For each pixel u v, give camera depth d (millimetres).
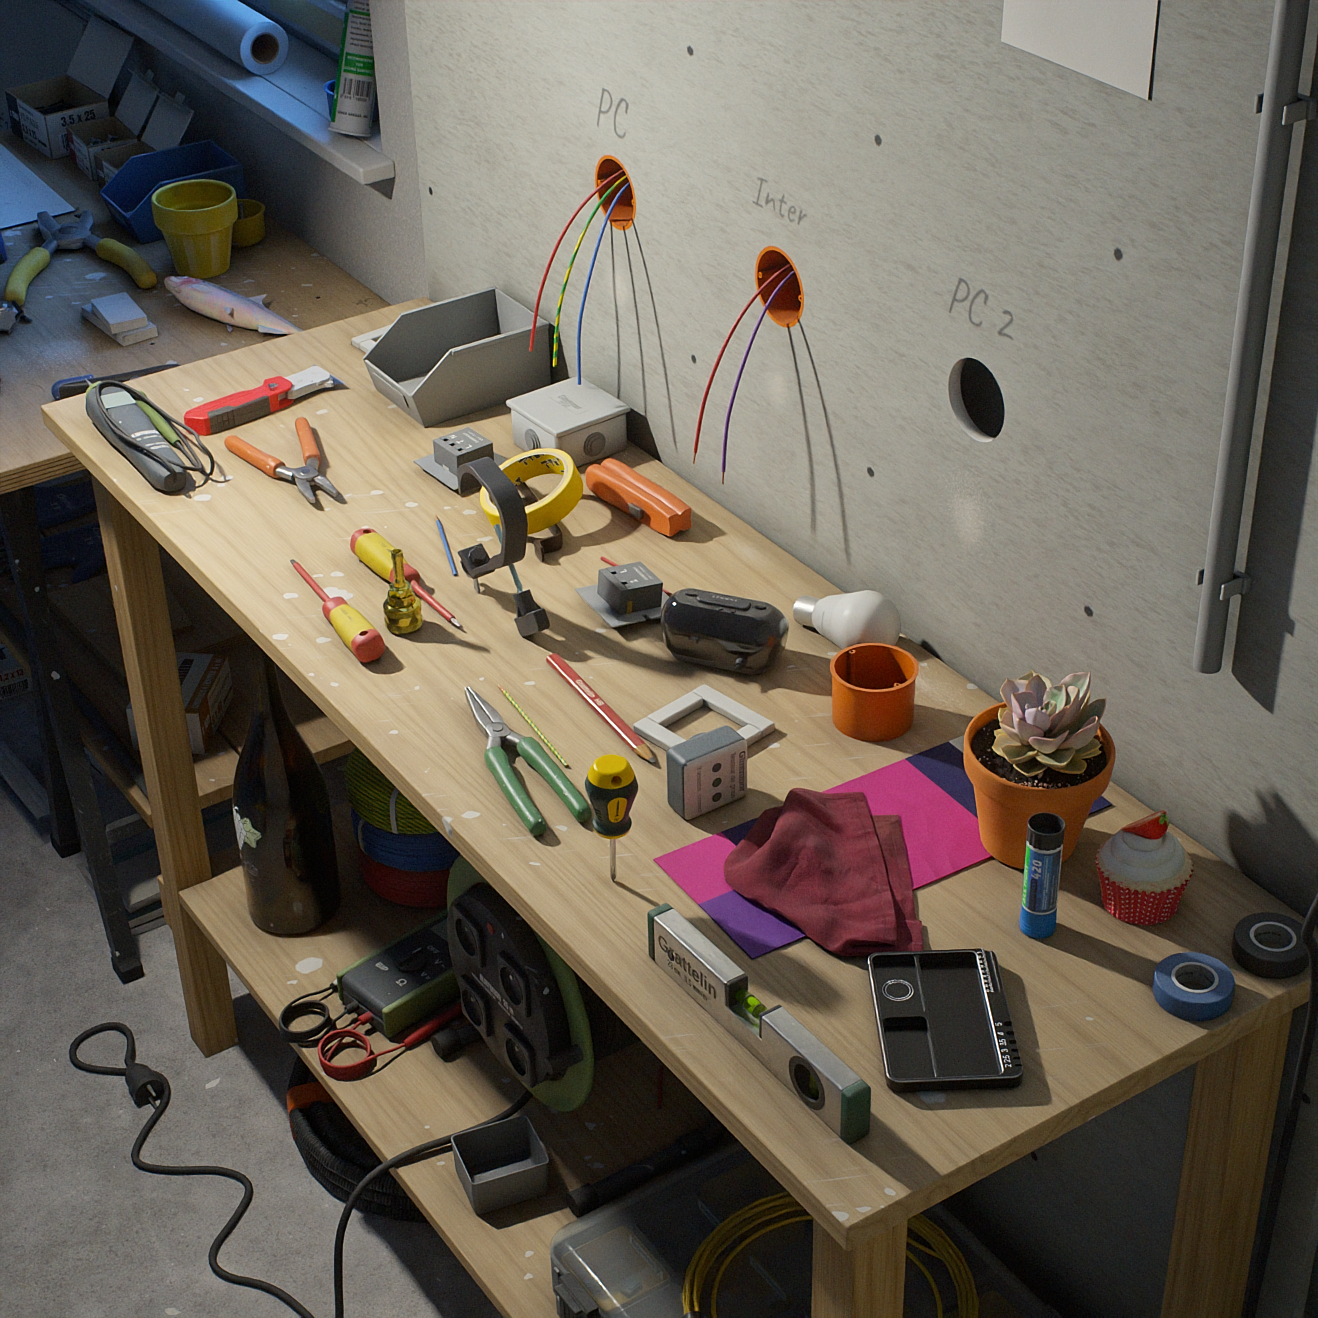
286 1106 2759
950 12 1689
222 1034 2827
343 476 2253
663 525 2136
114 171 3078
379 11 2621
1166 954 1646
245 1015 2893
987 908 1692
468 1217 2261
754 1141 1513
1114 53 1559
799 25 1849
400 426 2336
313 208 2961
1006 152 1687
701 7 1958
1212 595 1617
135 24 3156
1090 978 1626
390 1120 2373
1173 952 1647
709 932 1677
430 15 2376
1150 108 1549
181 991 2933
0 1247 2585
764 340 2043
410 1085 2415
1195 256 1559
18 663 3477
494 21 2267
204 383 2426
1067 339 1698
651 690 1935
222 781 2927
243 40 2927
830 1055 1507
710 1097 1548
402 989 2477
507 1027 2250
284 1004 2523
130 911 3024
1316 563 1556
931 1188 1472
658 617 2015
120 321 2733
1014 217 1703
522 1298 2176
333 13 2918
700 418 2038
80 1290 2531
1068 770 1666
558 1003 2181
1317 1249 1895
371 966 2509
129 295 2854
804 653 1977
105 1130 2733
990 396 1905
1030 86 1642
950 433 1856
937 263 1798
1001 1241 2204
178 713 2573
